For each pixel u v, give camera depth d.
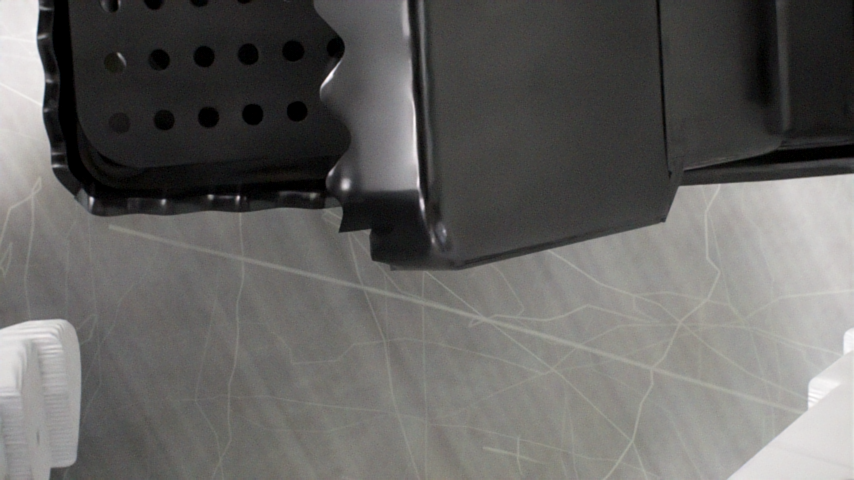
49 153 0.300
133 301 0.302
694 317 0.299
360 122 0.232
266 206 0.285
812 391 0.187
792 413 0.300
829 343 0.299
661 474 0.302
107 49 0.280
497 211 0.237
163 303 0.302
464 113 0.233
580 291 0.299
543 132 0.242
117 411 0.304
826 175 0.282
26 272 0.302
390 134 0.231
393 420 0.302
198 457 0.304
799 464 0.174
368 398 0.302
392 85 0.230
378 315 0.301
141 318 0.302
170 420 0.304
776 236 0.297
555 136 0.243
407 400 0.302
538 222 0.243
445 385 0.301
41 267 0.302
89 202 0.288
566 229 0.247
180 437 0.304
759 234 0.297
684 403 0.300
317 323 0.301
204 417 0.303
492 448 0.302
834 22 0.273
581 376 0.301
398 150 0.230
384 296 0.300
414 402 0.302
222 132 0.281
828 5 0.273
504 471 0.302
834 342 0.299
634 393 0.301
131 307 0.302
